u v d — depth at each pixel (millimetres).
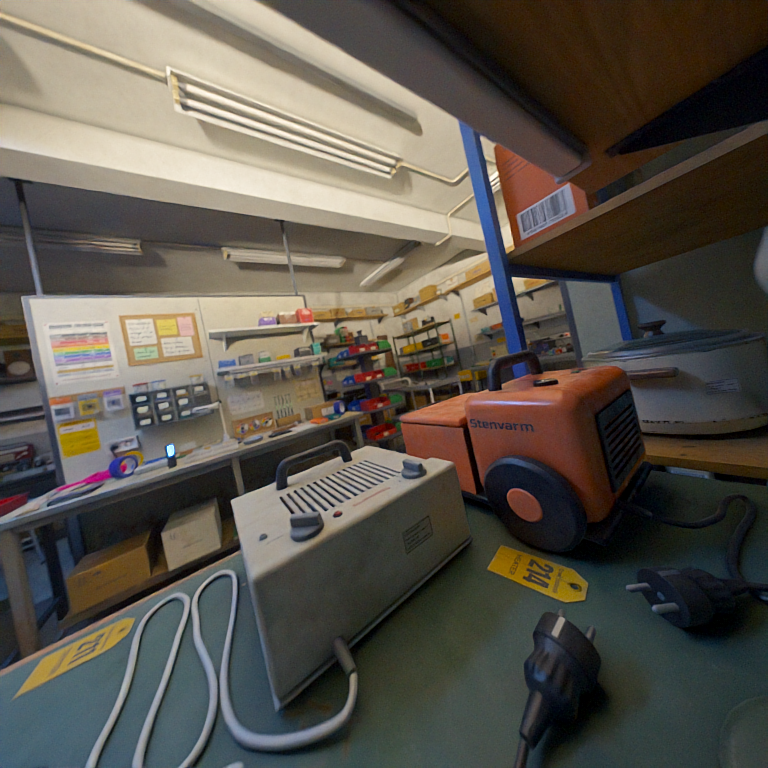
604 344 1179
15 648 1179
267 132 1603
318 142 1756
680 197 447
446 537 303
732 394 431
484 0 155
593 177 363
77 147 1380
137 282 3126
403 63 158
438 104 188
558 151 263
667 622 203
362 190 2369
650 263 974
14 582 1032
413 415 488
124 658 271
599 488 269
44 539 1492
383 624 249
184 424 1884
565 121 256
